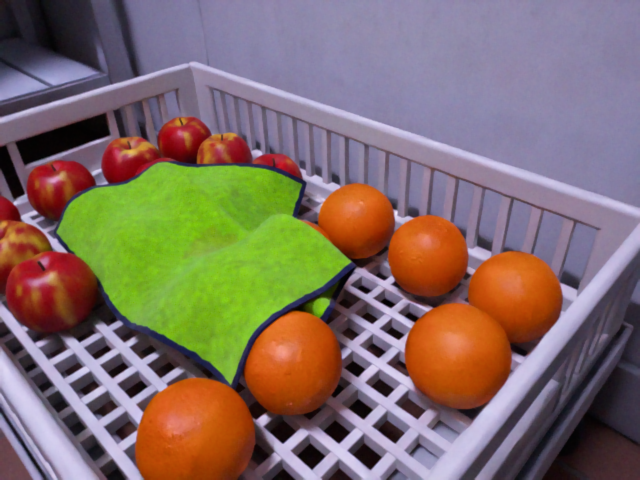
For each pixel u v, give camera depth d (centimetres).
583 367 40.1
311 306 40.8
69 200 53.9
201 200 52.2
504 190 46.7
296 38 65.2
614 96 42.9
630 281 39.7
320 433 38.0
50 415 26.7
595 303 32.0
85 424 39.4
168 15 82.5
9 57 99.2
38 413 26.6
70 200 53.8
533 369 27.8
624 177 45.1
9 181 106.0
